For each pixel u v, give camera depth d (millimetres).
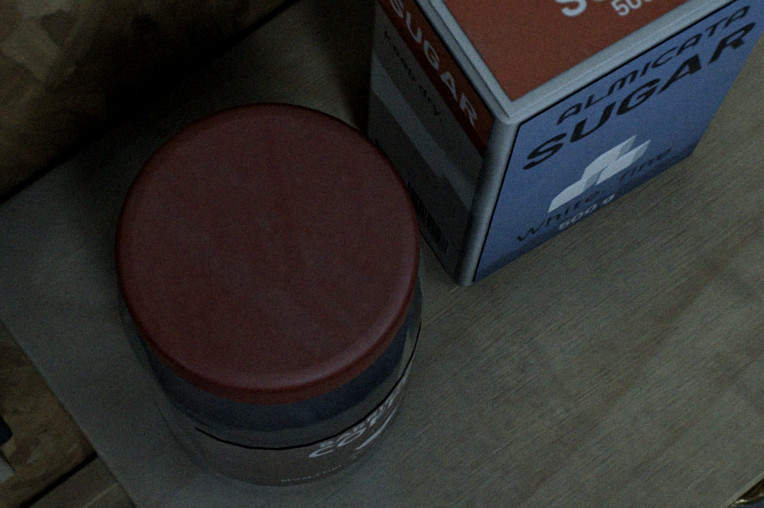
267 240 373
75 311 496
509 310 500
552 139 403
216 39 519
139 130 513
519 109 373
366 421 418
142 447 485
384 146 487
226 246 373
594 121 411
